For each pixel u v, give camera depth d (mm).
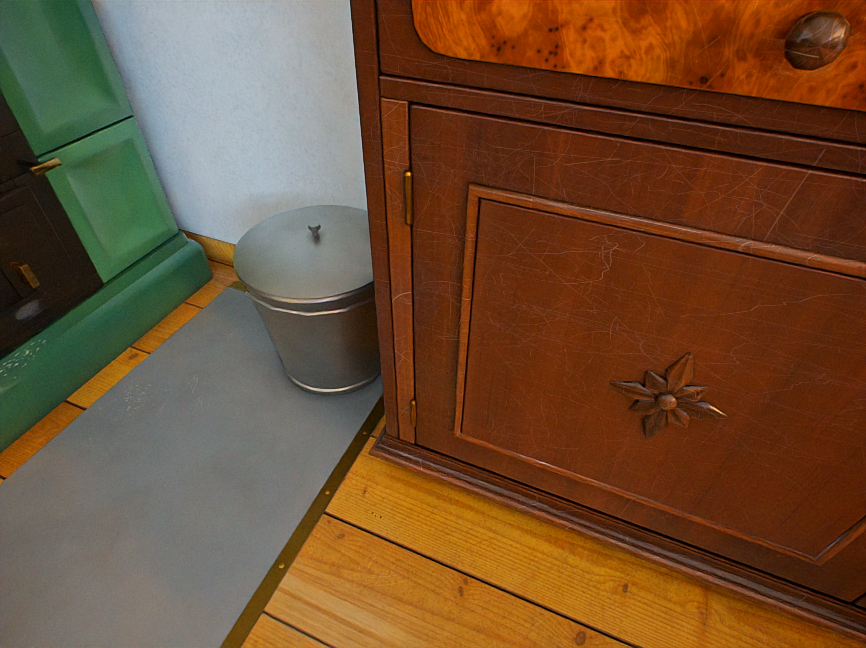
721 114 322
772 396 432
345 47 775
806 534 518
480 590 668
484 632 632
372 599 659
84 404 886
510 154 393
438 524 733
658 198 370
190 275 1084
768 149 324
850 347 379
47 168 736
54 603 651
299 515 739
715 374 440
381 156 440
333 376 860
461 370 565
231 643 619
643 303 424
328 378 863
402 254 500
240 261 762
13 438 826
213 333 1016
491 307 492
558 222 408
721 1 284
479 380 567
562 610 651
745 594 597
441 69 373
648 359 458
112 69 841
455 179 425
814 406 422
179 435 838
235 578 675
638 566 692
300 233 790
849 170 314
